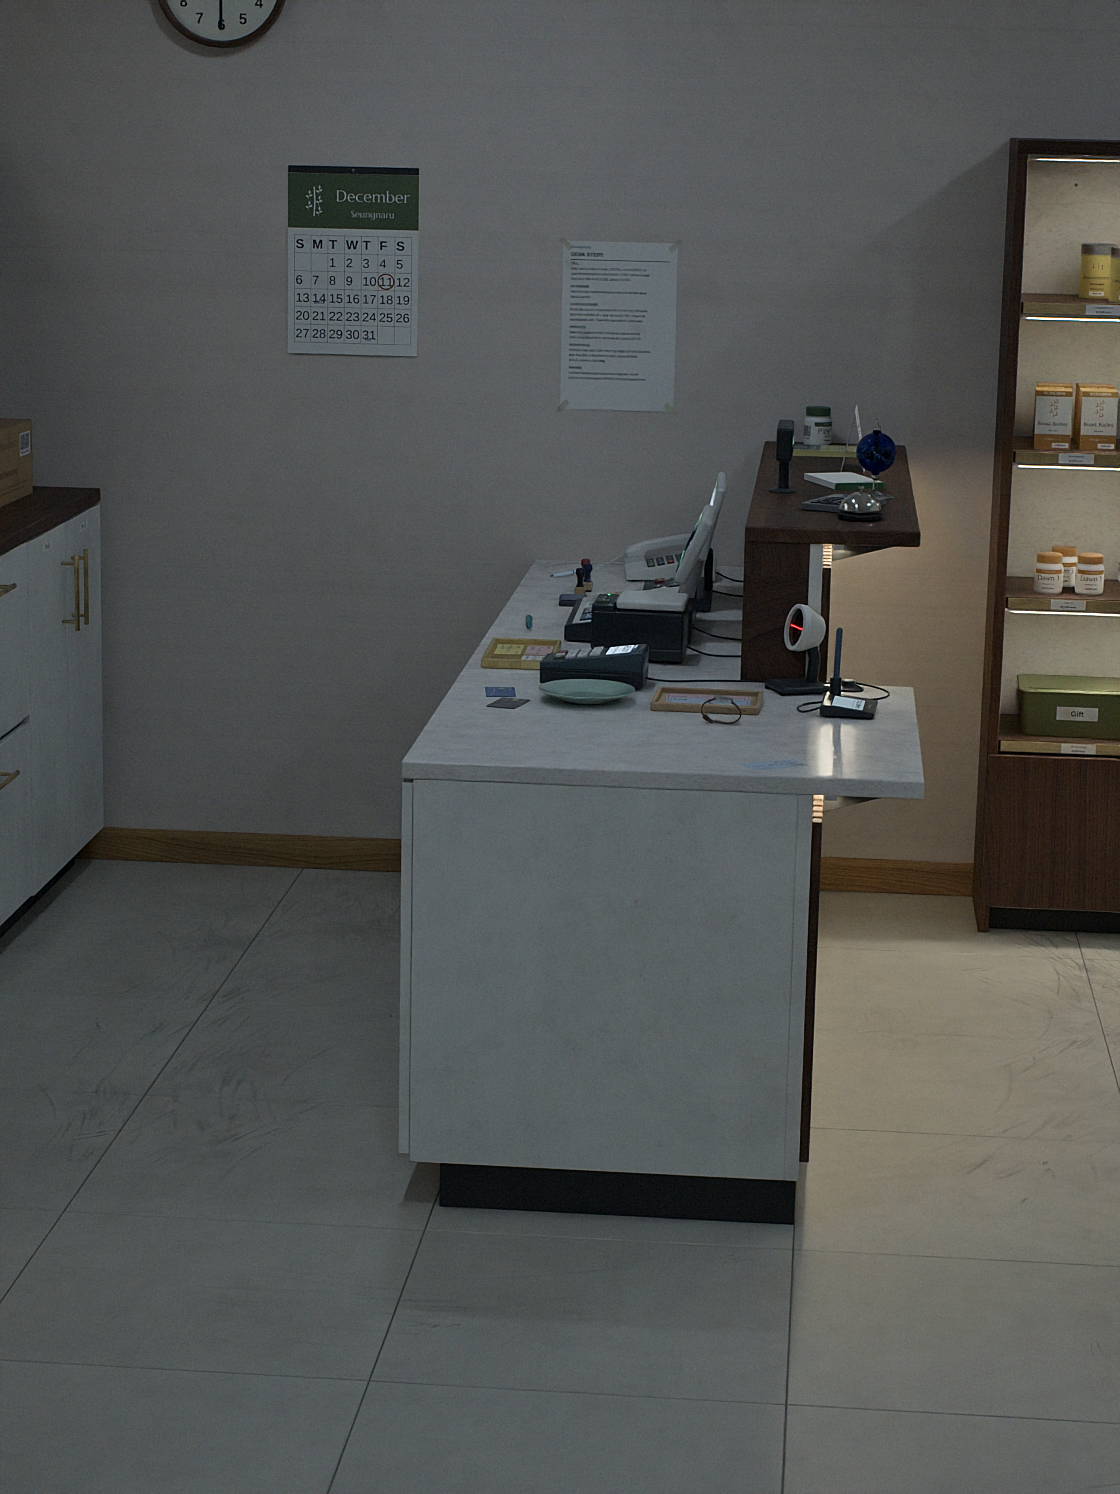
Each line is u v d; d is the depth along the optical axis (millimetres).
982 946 6716
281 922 6792
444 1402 4330
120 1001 6185
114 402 7082
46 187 6992
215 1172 5225
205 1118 5497
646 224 6886
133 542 7146
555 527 7048
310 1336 4548
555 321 6950
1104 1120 5586
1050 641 6986
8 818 6383
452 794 4927
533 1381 4406
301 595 7136
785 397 6938
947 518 6961
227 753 7232
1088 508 6916
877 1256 4908
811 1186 5217
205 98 6917
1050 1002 6309
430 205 6921
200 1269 4796
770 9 6764
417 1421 4266
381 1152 5340
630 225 6890
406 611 7121
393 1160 5301
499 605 7098
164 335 7038
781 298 6893
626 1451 4185
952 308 6863
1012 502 6929
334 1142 5385
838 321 6892
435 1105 5039
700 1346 4541
